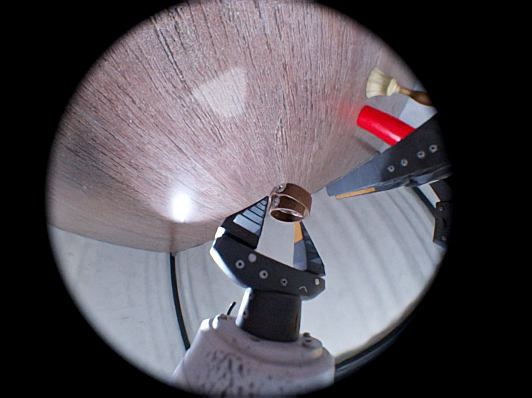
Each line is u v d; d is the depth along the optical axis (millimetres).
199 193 219
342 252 305
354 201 381
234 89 88
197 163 159
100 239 172
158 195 174
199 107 93
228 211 331
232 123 126
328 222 391
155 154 113
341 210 389
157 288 340
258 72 75
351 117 151
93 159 52
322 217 416
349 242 309
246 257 62
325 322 177
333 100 115
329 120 155
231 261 58
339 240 333
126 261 264
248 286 56
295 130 164
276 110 125
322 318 193
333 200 428
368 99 103
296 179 311
